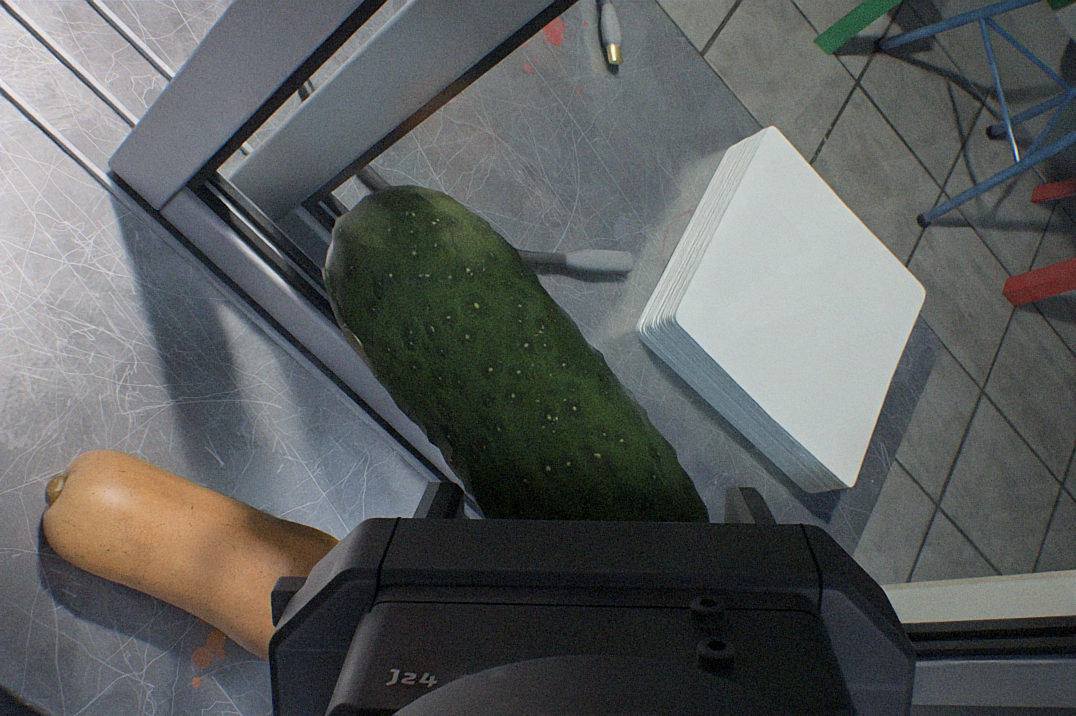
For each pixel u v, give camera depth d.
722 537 0.230
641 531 0.233
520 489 0.285
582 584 0.215
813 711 0.179
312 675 0.221
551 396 0.283
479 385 0.287
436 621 0.203
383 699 0.181
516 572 0.216
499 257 0.300
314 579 0.230
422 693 0.182
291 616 0.221
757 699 0.157
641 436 0.288
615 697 0.148
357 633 0.205
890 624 0.219
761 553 0.224
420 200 0.303
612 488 0.278
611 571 0.216
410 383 0.299
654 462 0.285
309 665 0.221
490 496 0.292
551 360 0.288
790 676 0.188
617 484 0.278
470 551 0.223
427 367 0.294
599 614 0.206
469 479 0.296
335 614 0.217
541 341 0.289
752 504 0.285
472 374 0.288
